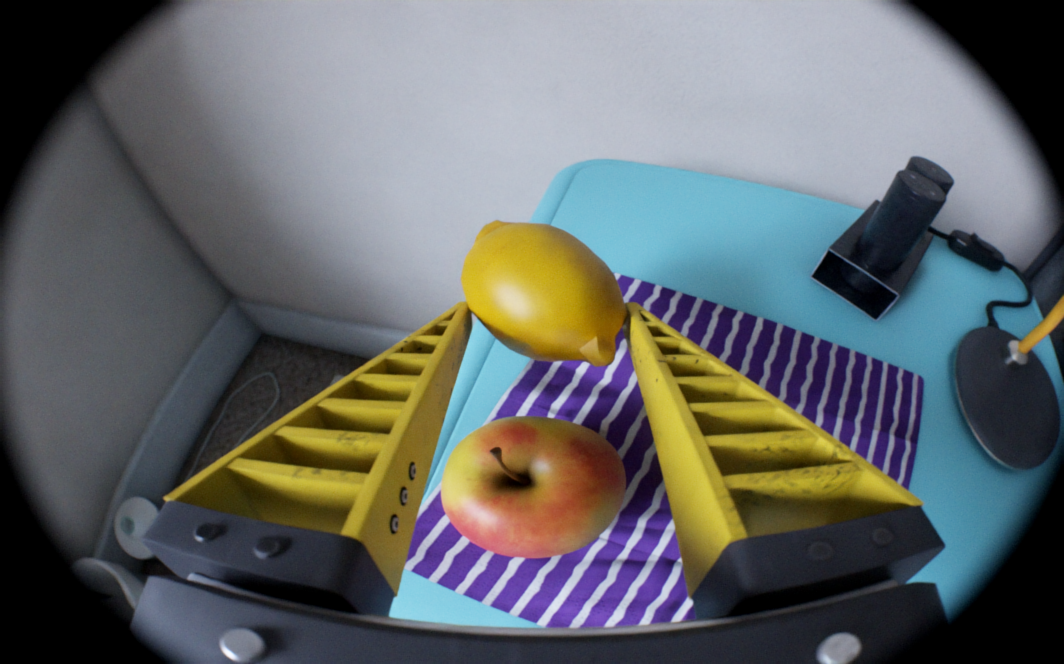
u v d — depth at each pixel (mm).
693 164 400
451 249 613
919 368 212
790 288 251
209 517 60
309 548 58
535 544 131
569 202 303
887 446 185
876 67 240
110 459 638
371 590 61
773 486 73
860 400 202
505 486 141
